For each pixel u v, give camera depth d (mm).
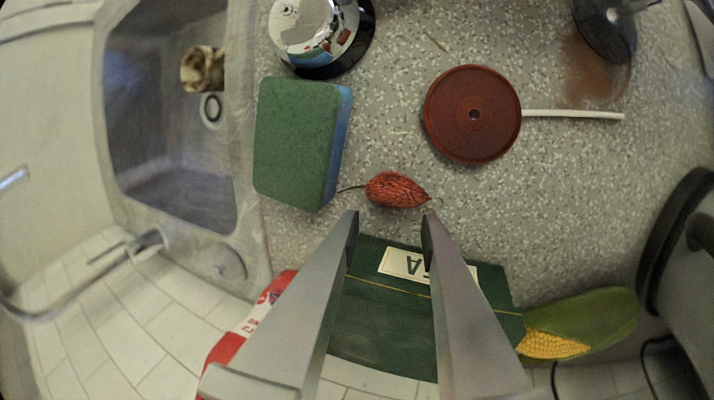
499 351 58
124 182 395
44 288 177
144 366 178
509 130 140
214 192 394
